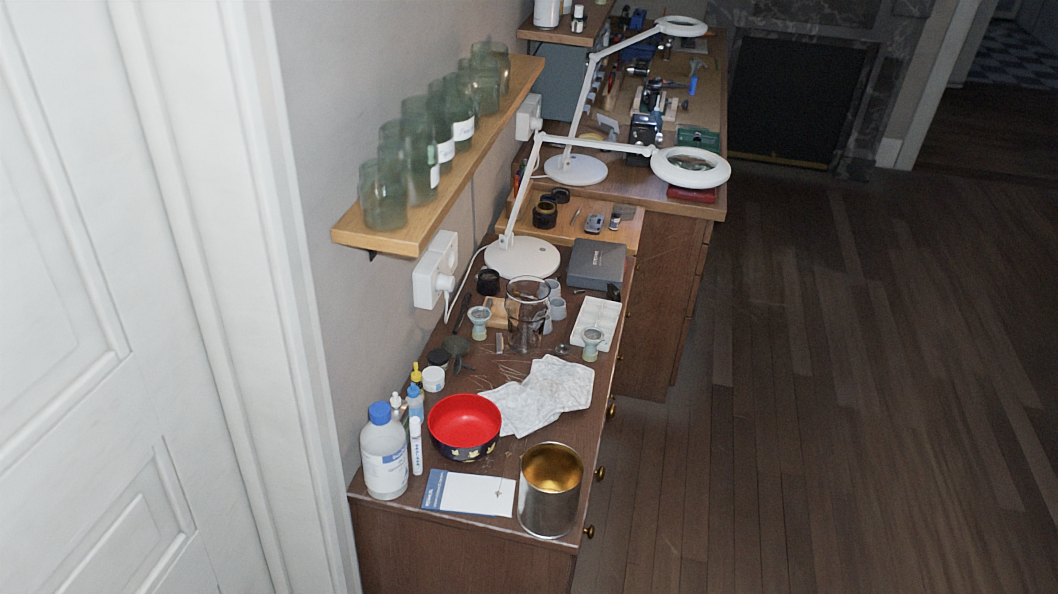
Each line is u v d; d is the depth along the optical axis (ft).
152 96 2.304
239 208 2.536
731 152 13.354
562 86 6.923
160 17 2.175
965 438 7.818
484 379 4.623
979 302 9.968
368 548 4.175
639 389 7.975
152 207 2.509
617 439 7.551
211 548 3.300
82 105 2.133
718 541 6.589
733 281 10.085
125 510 2.701
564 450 3.711
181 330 2.794
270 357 2.957
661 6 12.781
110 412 2.484
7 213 1.971
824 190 12.551
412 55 3.730
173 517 3.034
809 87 12.358
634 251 5.969
